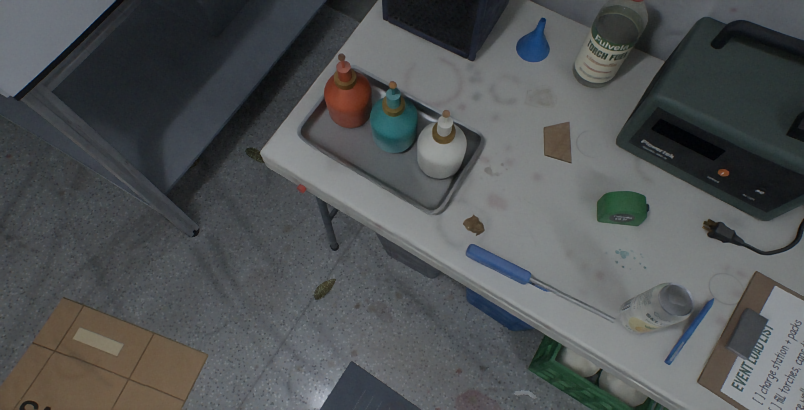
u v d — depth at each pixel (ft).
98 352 5.431
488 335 5.458
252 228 5.890
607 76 3.511
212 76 5.682
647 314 2.749
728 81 2.941
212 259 5.771
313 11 5.968
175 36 5.862
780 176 2.892
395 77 3.698
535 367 5.070
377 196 3.387
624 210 3.112
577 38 3.789
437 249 3.259
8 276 5.736
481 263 3.195
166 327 5.525
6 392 5.326
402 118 3.221
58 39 3.251
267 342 5.458
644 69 3.692
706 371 2.992
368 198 3.383
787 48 2.818
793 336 3.054
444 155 3.165
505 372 5.333
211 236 5.862
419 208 3.278
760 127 2.842
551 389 5.275
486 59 3.740
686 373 3.001
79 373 5.365
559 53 3.748
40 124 5.491
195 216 5.946
